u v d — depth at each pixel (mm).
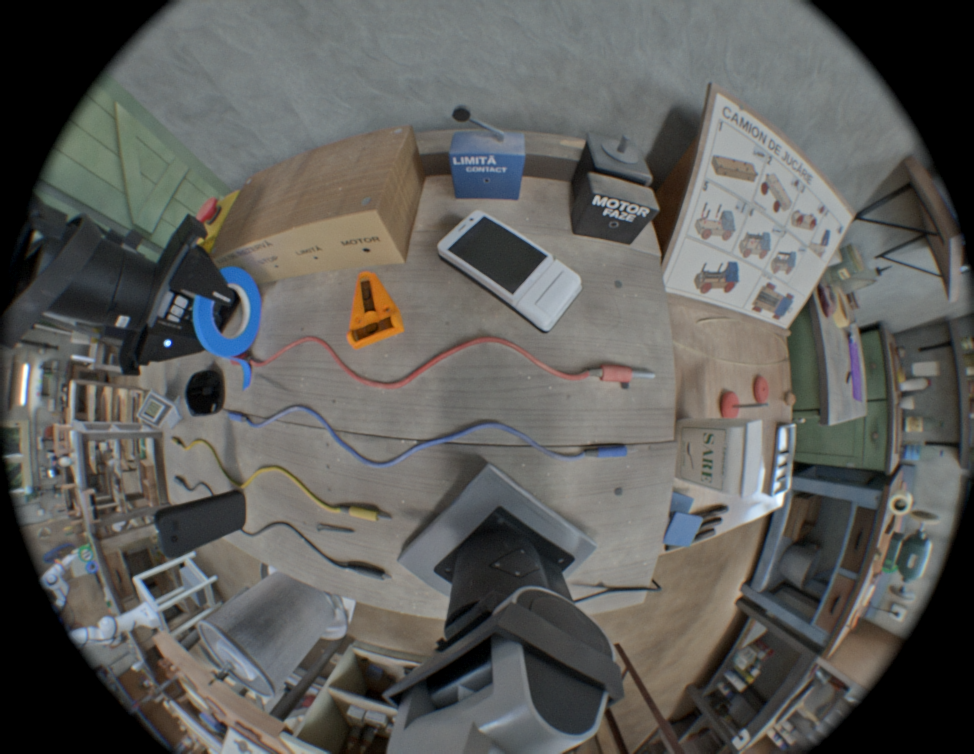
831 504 603
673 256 280
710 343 335
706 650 824
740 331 339
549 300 211
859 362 234
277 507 211
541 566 167
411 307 236
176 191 406
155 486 828
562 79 182
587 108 223
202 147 144
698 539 284
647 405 225
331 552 207
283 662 287
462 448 221
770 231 197
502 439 222
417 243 244
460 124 277
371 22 83
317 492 215
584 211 204
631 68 135
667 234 318
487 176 213
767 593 661
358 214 158
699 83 113
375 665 797
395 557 208
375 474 218
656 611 930
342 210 158
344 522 212
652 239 247
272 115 167
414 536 211
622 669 859
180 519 103
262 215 161
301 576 200
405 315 235
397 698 57
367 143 169
